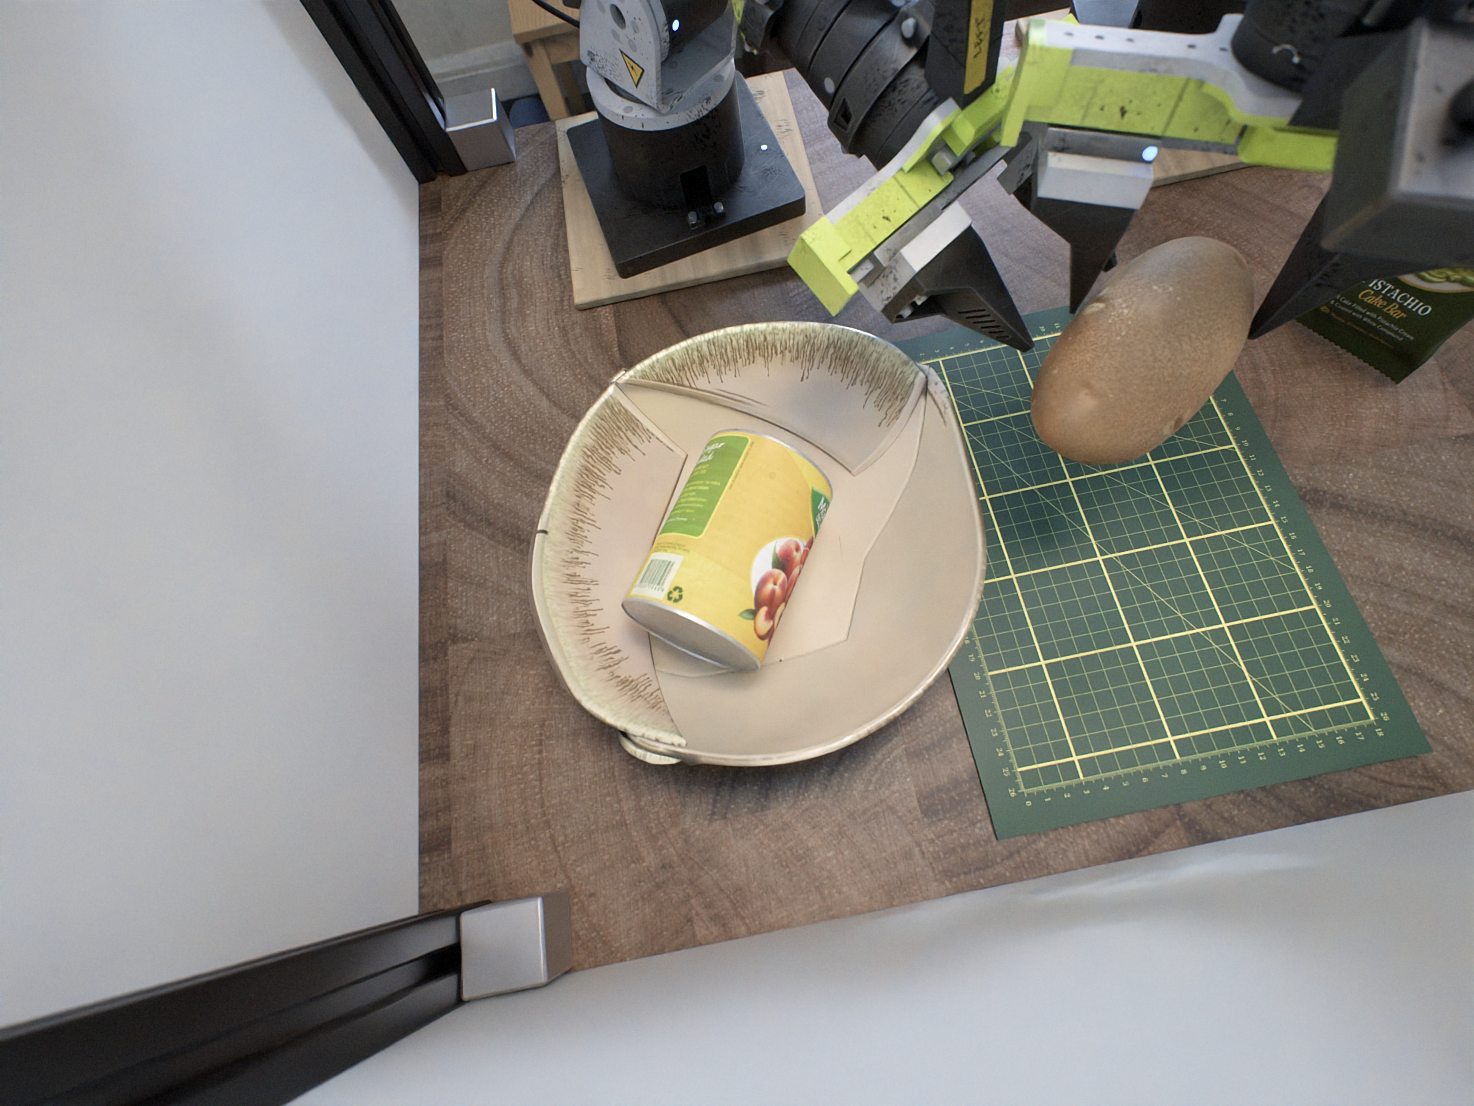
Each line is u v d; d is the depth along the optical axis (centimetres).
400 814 34.8
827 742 29.5
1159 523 38.2
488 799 36.3
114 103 26.1
